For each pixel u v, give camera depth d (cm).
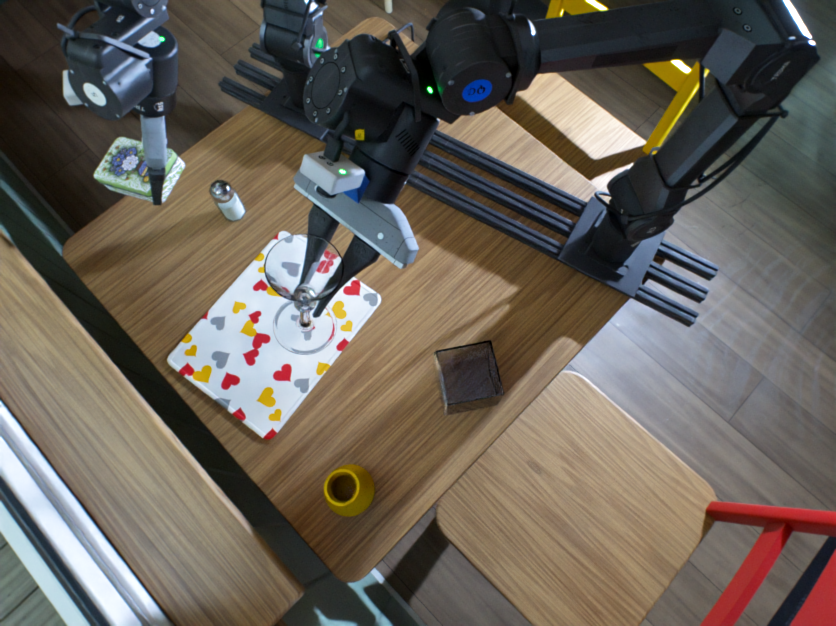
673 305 85.9
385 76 41.3
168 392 105.3
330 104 42.6
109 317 115.1
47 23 203.9
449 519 105.2
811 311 167.6
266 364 84.4
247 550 55.4
